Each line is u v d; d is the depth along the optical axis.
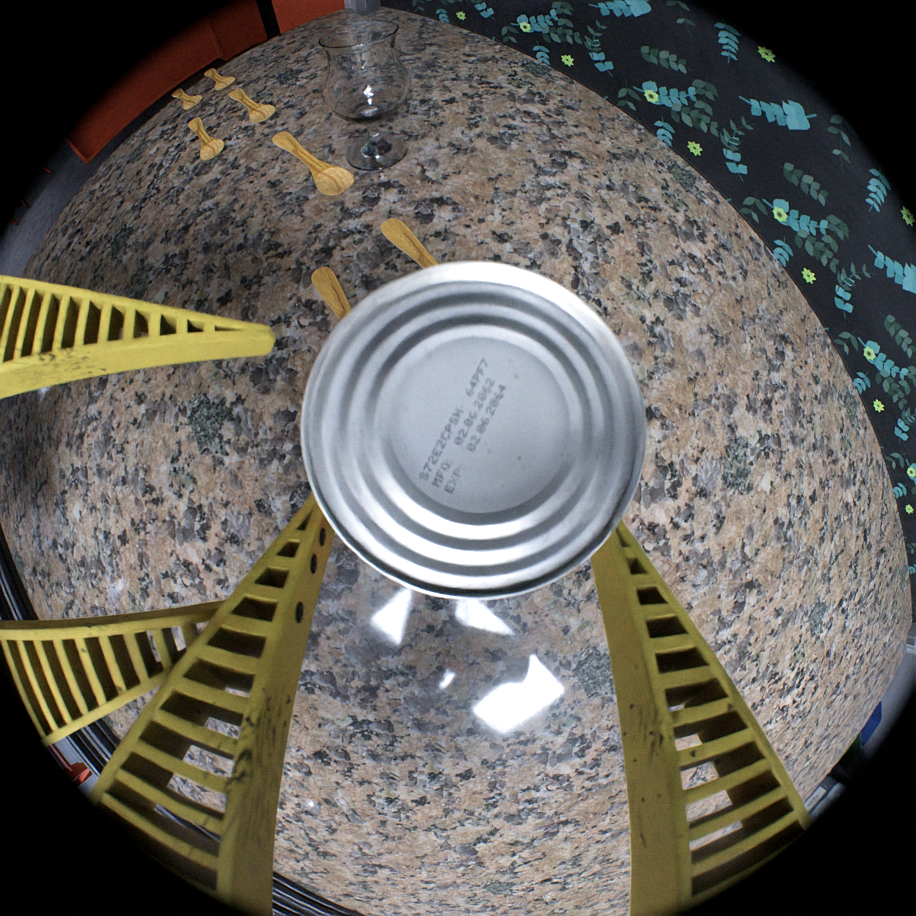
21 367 0.056
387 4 0.385
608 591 0.089
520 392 0.089
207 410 0.337
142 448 0.331
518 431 0.089
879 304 0.261
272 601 0.073
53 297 0.065
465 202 0.363
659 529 0.352
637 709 0.063
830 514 0.366
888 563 0.372
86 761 0.245
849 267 0.277
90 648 0.060
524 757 0.330
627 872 0.318
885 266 0.216
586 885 0.314
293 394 0.343
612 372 0.092
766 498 0.360
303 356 0.345
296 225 0.353
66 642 0.056
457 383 0.088
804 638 0.354
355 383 0.085
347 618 0.333
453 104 0.374
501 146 0.371
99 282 0.337
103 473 0.325
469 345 0.089
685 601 0.349
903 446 0.324
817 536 0.363
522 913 0.304
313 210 0.355
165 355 0.092
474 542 0.085
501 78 0.382
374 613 0.334
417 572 0.083
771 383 0.370
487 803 0.324
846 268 0.283
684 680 0.062
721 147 0.319
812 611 0.357
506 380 0.089
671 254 0.372
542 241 0.364
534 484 0.088
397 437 0.085
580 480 0.089
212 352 0.102
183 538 0.328
